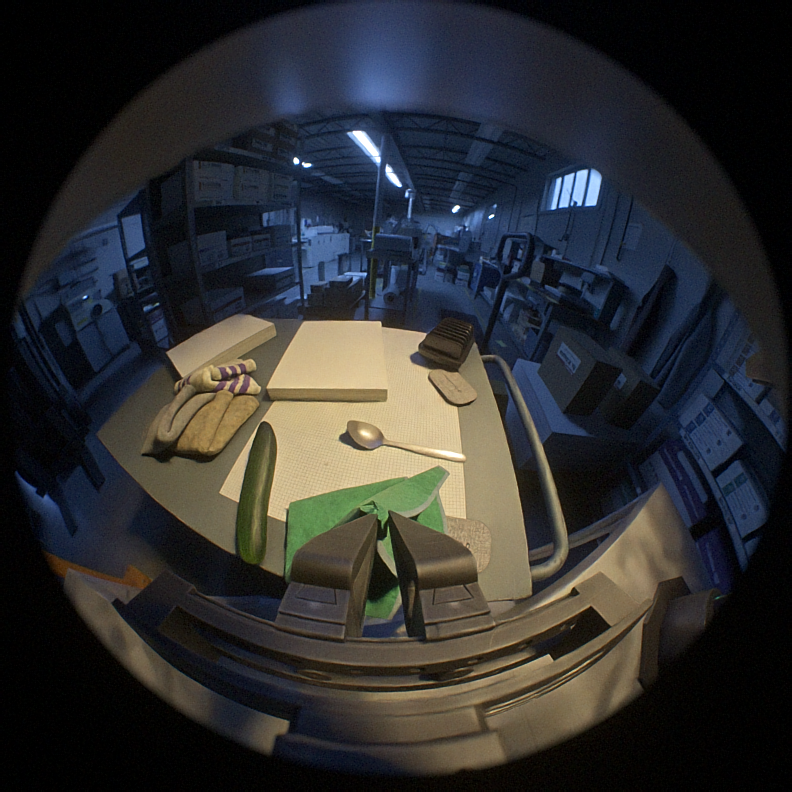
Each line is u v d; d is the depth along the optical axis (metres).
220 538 0.162
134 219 1.204
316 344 0.452
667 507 0.168
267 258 3.074
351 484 0.257
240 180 0.557
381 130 1.533
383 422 0.344
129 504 0.530
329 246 6.043
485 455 0.310
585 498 0.997
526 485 1.060
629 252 0.955
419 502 0.206
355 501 0.232
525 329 2.229
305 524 0.196
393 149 2.160
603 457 0.929
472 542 0.200
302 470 0.261
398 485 0.238
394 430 0.334
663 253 0.603
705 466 0.234
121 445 0.186
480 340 2.559
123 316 1.775
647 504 0.188
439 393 0.413
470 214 8.829
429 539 0.069
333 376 0.373
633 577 0.105
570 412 0.943
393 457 0.296
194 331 0.773
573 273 1.860
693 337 0.458
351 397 0.367
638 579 0.099
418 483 0.247
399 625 0.414
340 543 0.063
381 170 2.036
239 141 0.432
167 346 0.896
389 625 0.412
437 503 0.240
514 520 0.227
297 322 0.603
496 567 0.180
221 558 0.593
